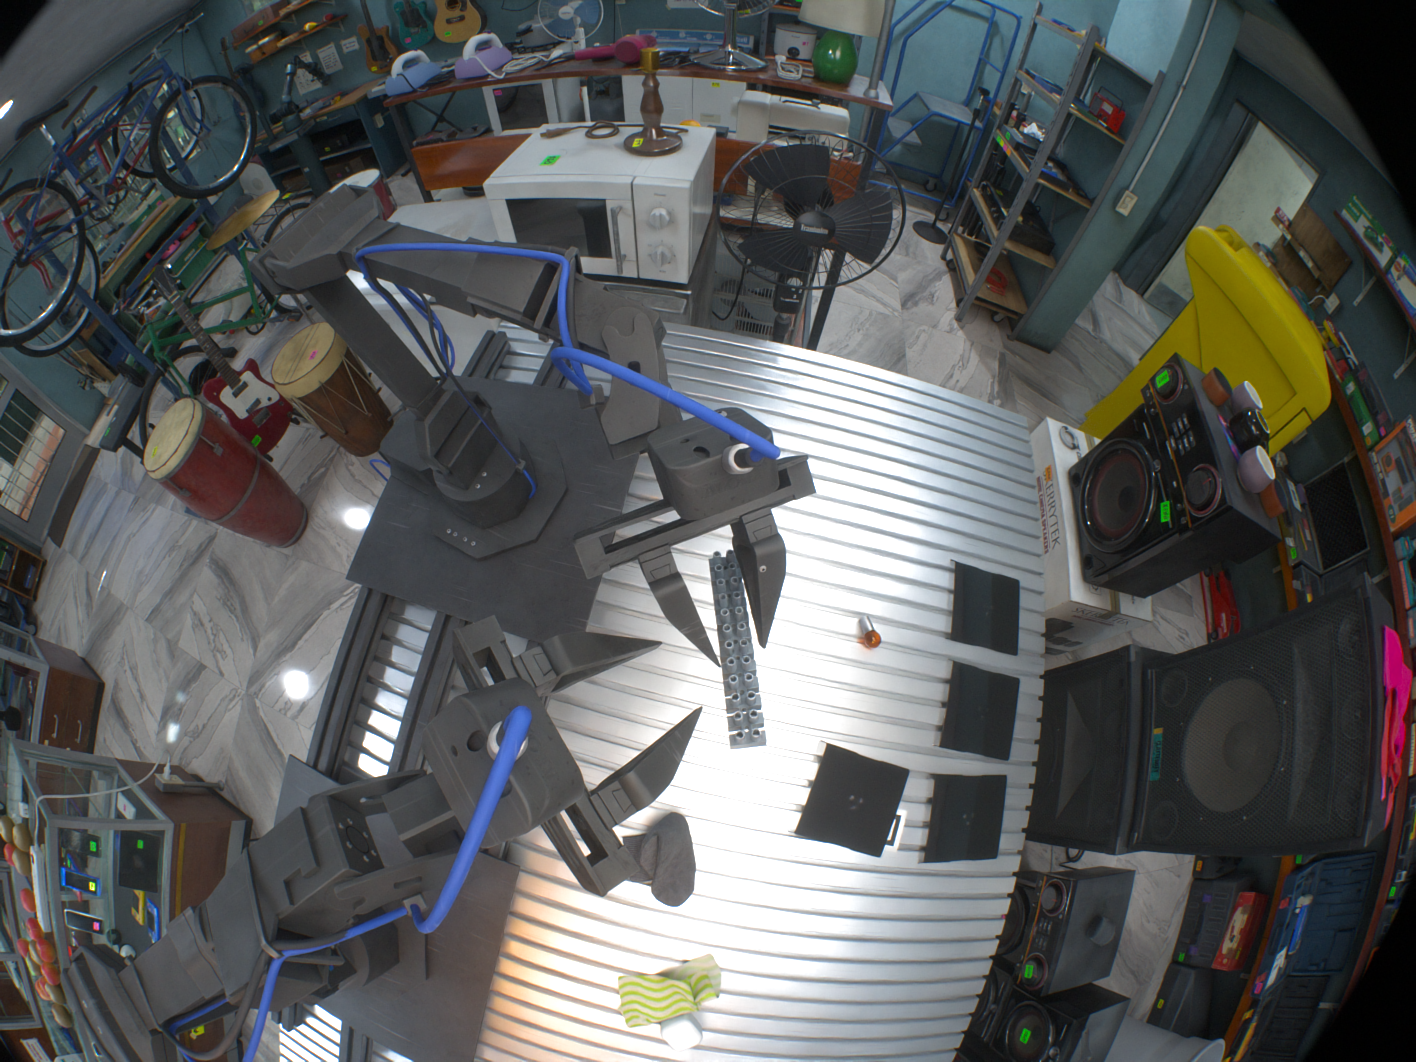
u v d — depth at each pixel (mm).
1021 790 537
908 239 2334
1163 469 748
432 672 596
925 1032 409
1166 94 549
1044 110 1671
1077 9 869
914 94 1964
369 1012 400
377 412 1733
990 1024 759
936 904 490
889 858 522
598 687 620
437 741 148
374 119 2406
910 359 1961
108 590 1649
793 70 803
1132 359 2052
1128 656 753
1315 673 255
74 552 1758
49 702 1020
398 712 608
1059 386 1931
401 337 1220
